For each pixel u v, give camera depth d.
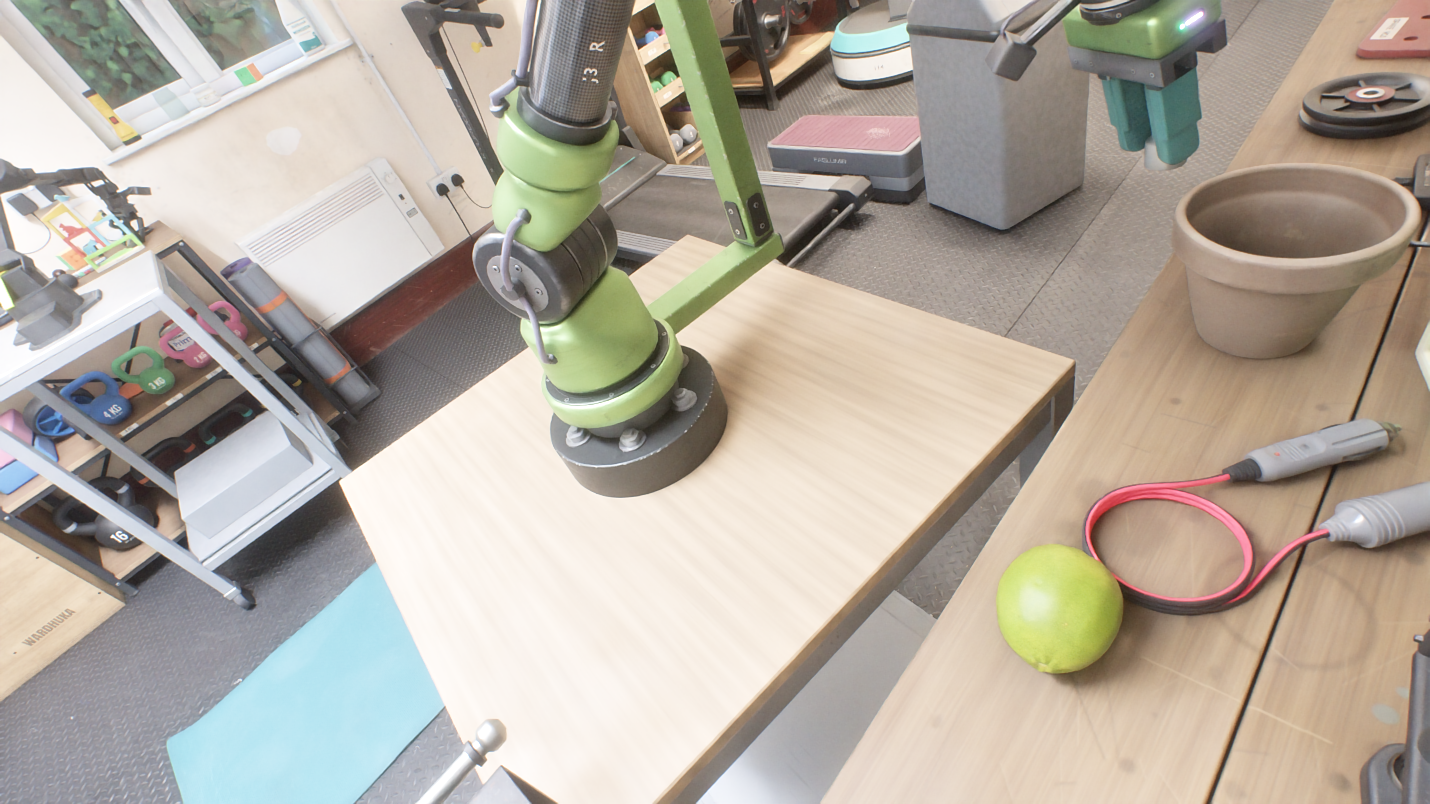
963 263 2.081
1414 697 0.265
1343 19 0.724
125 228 1.972
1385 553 0.342
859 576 0.475
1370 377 0.415
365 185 2.645
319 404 2.552
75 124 2.102
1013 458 0.556
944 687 0.362
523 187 0.443
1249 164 0.598
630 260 2.817
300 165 2.555
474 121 2.630
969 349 0.604
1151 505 0.399
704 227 2.511
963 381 0.578
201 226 2.397
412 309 2.983
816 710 1.002
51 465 1.562
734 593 0.498
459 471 0.714
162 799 1.572
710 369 0.630
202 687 1.797
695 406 0.598
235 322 2.245
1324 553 0.351
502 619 0.550
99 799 1.631
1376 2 0.728
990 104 1.876
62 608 2.063
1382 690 0.302
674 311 0.644
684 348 0.668
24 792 1.726
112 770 1.686
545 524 0.614
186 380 2.175
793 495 0.547
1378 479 0.369
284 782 1.492
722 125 0.602
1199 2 0.432
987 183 2.058
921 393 0.584
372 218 2.696
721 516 0.555
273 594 1.982
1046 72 1.860
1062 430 0.457
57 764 1.761
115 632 2.092
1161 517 0.392
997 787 0.322
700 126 0.616
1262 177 0.441
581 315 0.531
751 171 0.642
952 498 0.507
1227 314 0.430
